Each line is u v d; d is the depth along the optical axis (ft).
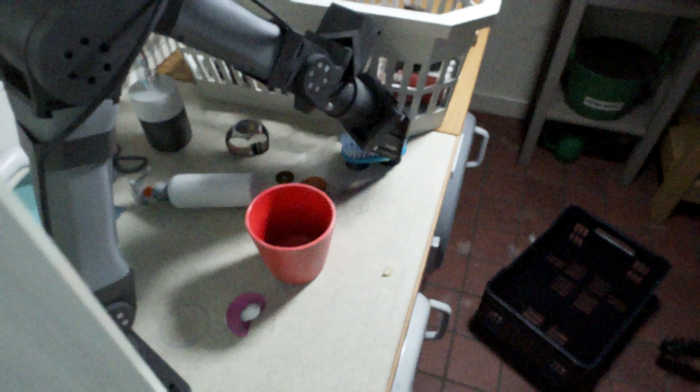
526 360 4.701
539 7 6.275
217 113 2.857
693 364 4.429
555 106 6.241
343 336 1.894
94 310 0.248
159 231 2.256
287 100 2.757
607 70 6.063
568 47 5.438
